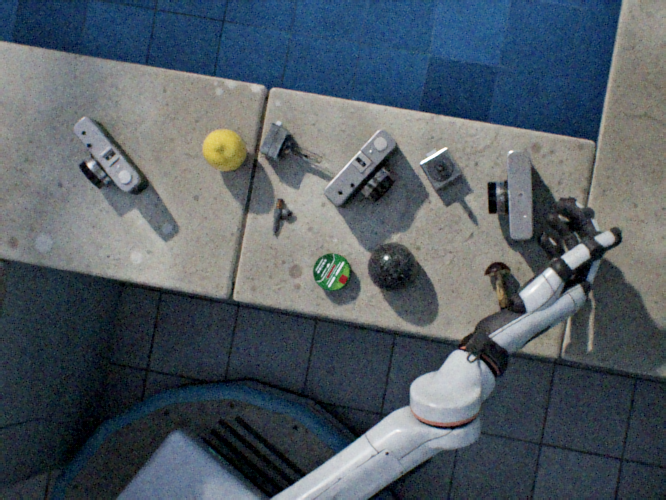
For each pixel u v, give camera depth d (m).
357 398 3.058
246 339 3.083
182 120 2.244
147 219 2.244
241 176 2.233
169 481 2.594
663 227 2.176
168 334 3.098
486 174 2.202
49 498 3.109
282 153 2.195
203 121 2.241
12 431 2.546
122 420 2.836
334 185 2.153
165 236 2.241
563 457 3.018
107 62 2.258
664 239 2.176
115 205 2.249
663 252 2.175
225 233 2.233
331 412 2.975
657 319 2.173
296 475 2.802
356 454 1.987
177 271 2.237
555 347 2.185
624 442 3.008
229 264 2.231
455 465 3.036
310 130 2.227
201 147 2.240
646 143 2.182
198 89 2.244
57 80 2.263
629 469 3.005
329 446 2.799
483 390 2.008
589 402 3.017
